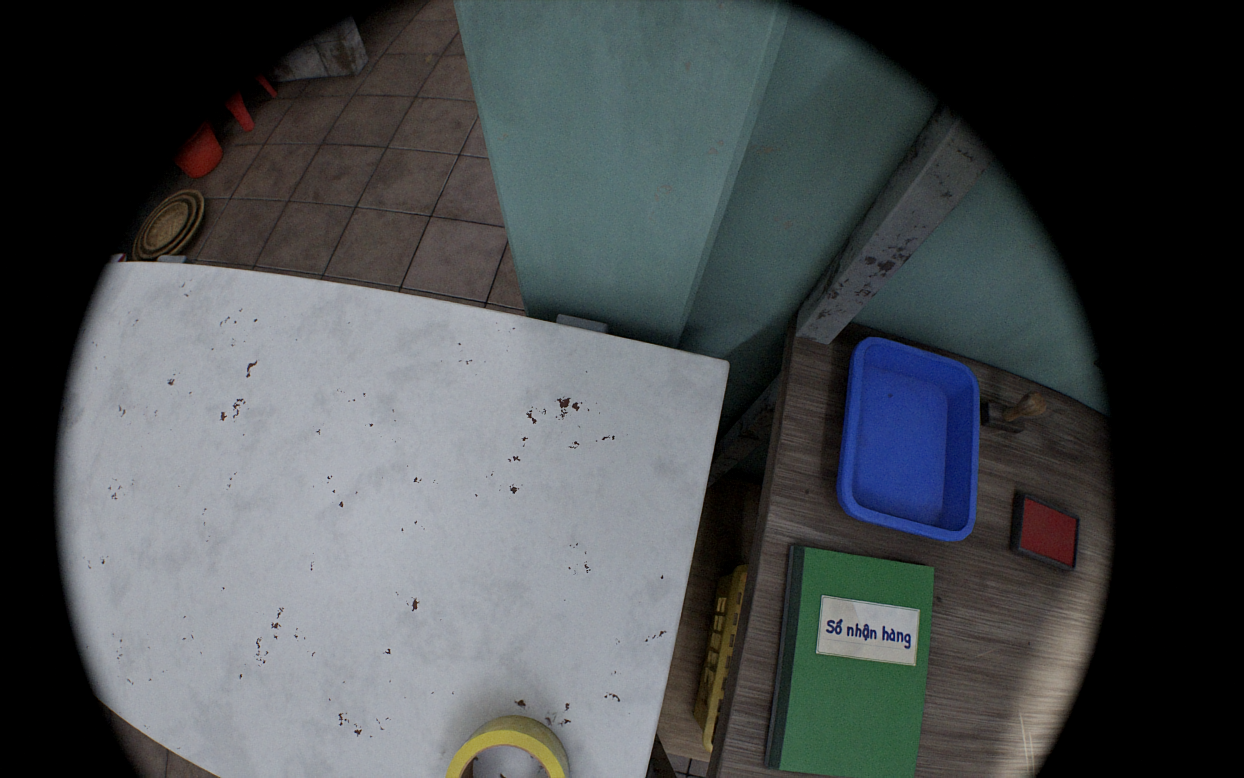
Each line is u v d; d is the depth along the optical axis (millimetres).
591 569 446
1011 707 414
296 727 418
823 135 308
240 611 441
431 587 445
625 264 443
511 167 356
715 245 452
